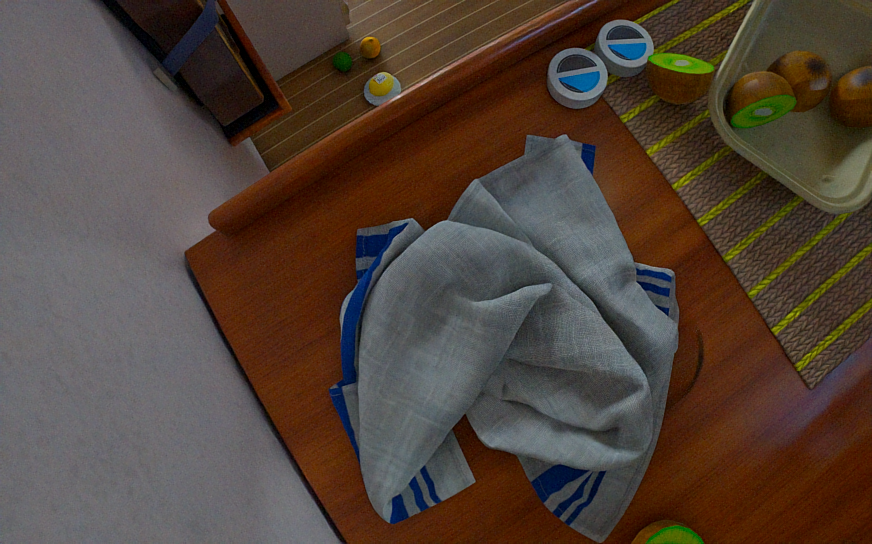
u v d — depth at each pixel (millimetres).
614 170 399
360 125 376
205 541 212
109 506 171
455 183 401
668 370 344
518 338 363
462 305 349
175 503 210
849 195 352
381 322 356
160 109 606
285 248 394
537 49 415
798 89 381
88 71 418
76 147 317
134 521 179
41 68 326
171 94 720
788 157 393
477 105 414
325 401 369
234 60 792
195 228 484
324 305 384
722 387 361
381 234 388
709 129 402
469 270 358
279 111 1003
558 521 346
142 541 176
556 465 353
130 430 212
